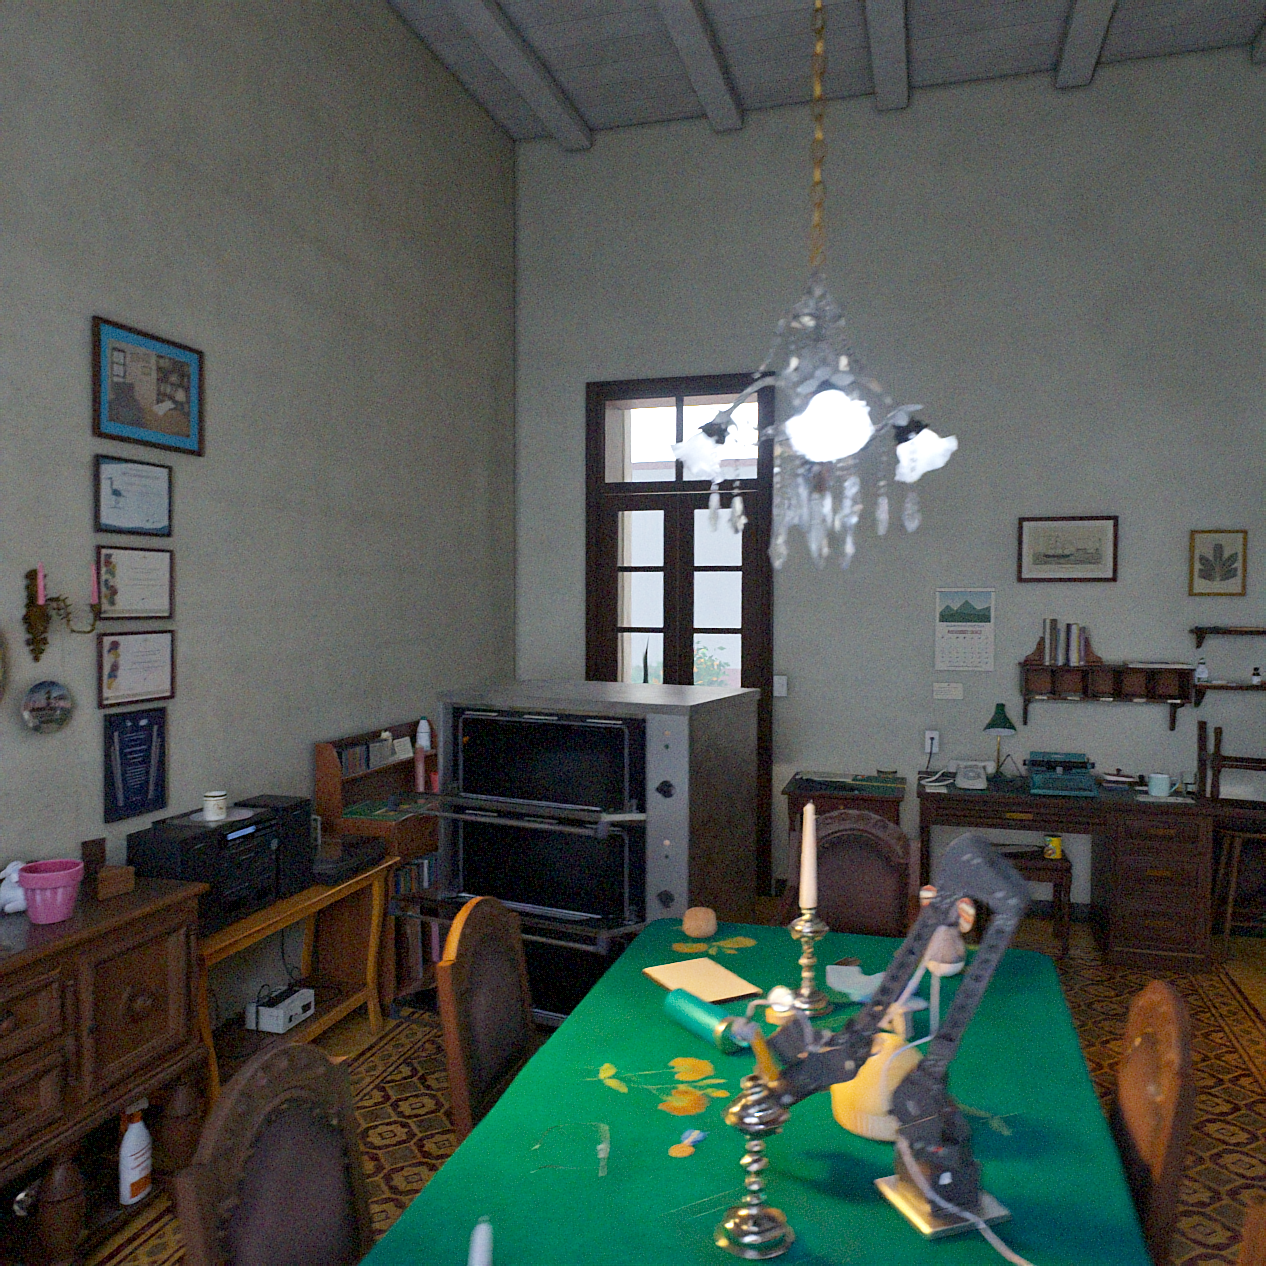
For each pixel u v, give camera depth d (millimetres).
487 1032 2336
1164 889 4725
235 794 3766
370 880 3921
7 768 2833
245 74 3767
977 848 1553
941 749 5601
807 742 5804
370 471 4639
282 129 3984
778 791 5861
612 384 6029
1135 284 5252
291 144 4041
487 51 4964
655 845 3444
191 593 3528
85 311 3072
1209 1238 2752
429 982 4505
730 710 3711
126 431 3218
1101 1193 1657
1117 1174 1704
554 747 4280
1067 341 5351
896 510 5623
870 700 5698
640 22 4890
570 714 3607
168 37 3388
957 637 5551
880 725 5688
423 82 5069
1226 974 4679
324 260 4269
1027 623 5454
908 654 5632
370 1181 3010
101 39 3118
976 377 5483
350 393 4472
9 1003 2257
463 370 5541
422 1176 3036
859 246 5629
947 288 5509
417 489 5064
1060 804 4815
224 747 3704
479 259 5717
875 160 5590
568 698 3584
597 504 6103
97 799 3141
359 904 4188
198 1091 3142
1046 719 5445
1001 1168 1732
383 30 4698
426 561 5164
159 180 3358
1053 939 5150
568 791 3876
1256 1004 4334
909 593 5619
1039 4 4733
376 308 4671
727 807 3703
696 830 3455
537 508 6213
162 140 3368
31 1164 2298
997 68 5308
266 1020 3557
